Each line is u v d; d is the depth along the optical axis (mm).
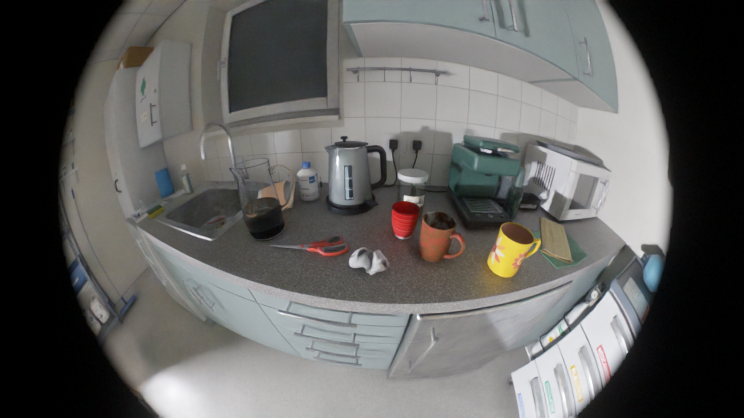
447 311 295
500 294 271
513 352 613
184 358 444
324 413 446
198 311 742
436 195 719
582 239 337
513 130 656
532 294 272
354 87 676
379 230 508
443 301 285
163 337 475
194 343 594
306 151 806
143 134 573
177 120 664
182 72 587
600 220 393
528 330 371
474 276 329
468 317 305
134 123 532
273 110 886
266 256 395
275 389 528
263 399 444
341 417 433
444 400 478
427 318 314
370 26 355
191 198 693
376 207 634
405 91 663
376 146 597
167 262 516
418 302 290
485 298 274
